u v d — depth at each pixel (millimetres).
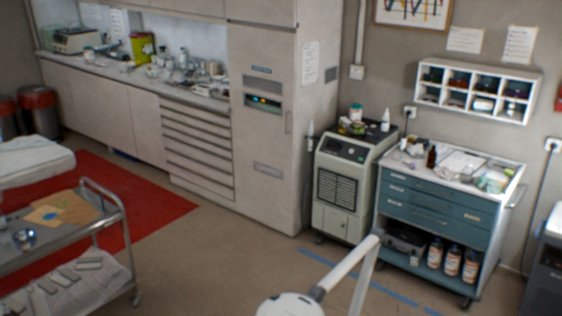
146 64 4754
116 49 5001
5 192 4362
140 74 4423
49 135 5241
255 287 3205
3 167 3303
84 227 2568
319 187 3374
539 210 3015
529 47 2708
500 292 3175
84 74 4790
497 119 2968
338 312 2998
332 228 3461
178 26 4494
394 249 3292
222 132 3763
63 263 3436
